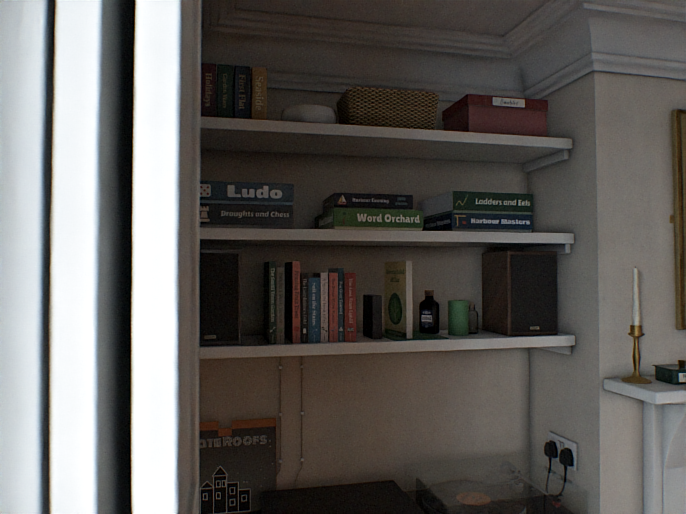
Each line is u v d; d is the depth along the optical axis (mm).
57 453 273
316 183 1852
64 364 275
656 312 1691
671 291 1706
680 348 1708
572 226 1769
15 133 272
